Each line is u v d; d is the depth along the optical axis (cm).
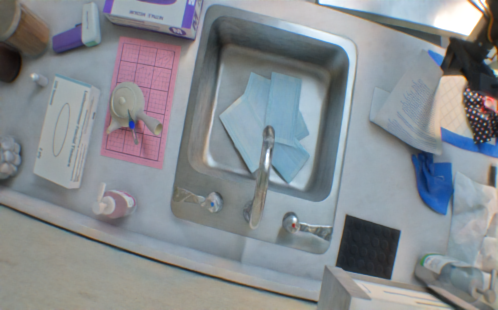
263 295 73.5
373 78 87.2
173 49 87.2
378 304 49.6
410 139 82.3
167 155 86.3
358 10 95.4
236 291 71.7
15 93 87.0
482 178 86.1
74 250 66.1
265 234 85.2
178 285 65.9
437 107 85.9
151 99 86.7
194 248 85.3
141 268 69.1
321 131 102.7
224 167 102.4
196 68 87.0
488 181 86.0
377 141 86.5
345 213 85.7
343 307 45.9
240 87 103.8
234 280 75.1
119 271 63.4
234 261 83.9
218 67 103.4
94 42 85.3
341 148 86.2
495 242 79.9
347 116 86.5
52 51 87.5
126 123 82.1
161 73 86.9
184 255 77.1
